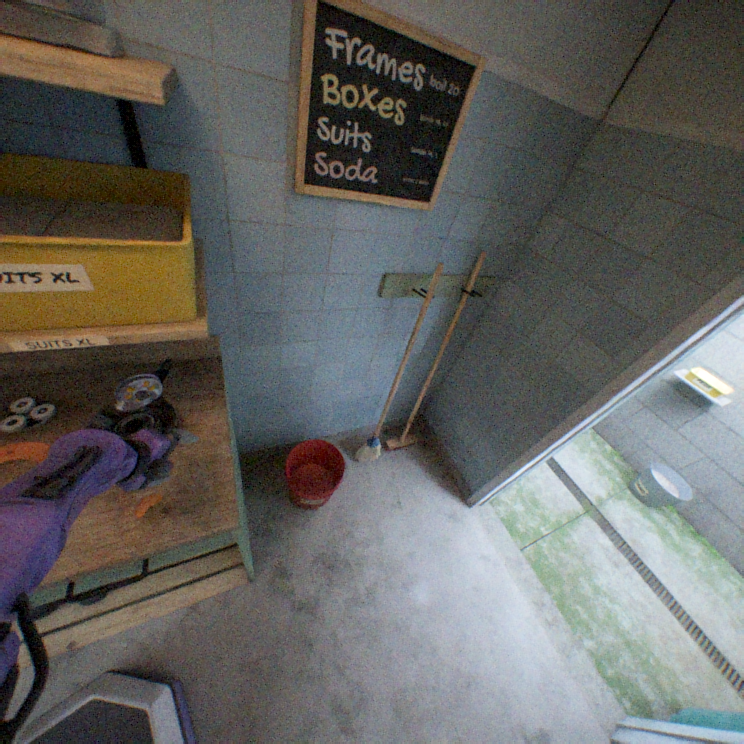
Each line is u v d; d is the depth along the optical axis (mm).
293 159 713
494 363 1470
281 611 1236
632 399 2263
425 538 1583
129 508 648
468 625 1343
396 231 963
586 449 2351
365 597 1336
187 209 506
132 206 605
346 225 885
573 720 1181
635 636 1454
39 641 159
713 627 1563
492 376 1492
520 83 773
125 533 614
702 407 1907
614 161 928
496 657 1280
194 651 1095
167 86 340
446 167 849
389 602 1342
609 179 947
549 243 1150
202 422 838
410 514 1660
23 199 532
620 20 755
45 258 369
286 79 605
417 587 1410
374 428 1967
